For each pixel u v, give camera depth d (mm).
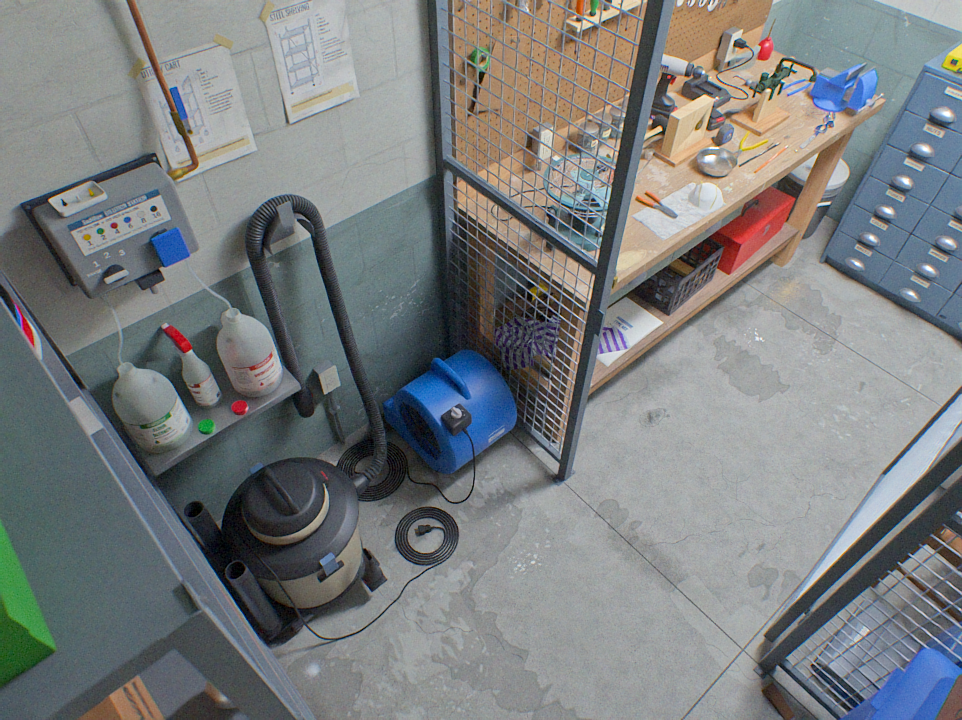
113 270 1597
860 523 2227
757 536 2646
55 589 600
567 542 2615
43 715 539
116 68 1458
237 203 1848
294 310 2233
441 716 2235
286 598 2271
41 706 543
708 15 2773
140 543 626
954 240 3037
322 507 2114
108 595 597
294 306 2223
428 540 2609
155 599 595
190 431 2025
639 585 2516
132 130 1554
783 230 3387
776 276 3545
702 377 3124
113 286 1634
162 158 1638
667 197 2480
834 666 2269
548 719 2236
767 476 2811
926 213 3068
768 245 3317
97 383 1897
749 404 3035
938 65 2787
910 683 1581
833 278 3542
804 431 2951
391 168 2145
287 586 2167
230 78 1631
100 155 1541
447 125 2138
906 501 1592
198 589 1040
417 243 2444
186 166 1635
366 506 2693
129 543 626
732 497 2748
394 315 2607
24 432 698
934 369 3178
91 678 556
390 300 2536
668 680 2317
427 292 2660
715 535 2645
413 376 2957
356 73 1854
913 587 2535
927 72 2796
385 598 2469
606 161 2239
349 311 2418
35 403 720
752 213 3172
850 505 2737
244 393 2103
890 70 3237
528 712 2247
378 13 1792
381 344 2662
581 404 2369
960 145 2832
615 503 2721
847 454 2884
